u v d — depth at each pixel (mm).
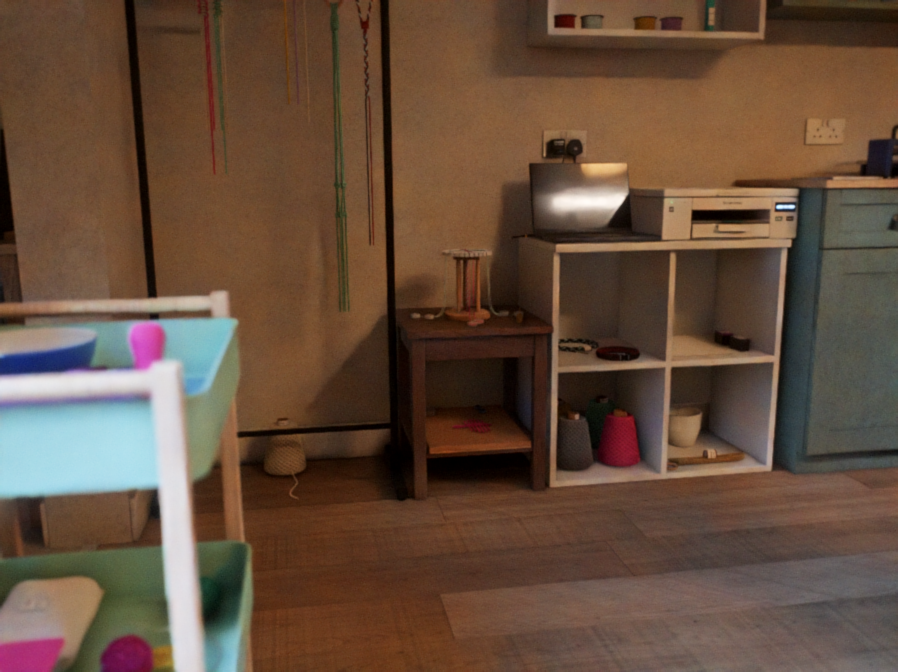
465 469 2636
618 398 2856
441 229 2673
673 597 1824
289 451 2573
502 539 2126
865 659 1583
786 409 2583
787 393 2573
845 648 1621
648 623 1720
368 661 1594
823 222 2361
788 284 2543
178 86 2457
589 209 2591
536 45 2582
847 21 2765
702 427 2955
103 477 652
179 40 2433
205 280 2579
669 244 2371
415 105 2584
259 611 1782
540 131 2666
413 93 2576
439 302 2719
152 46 2424
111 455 650
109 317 2014
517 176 2682
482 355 2343
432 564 1993
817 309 2406
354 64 2530
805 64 2774
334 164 2577
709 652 1613
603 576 1926
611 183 2609
